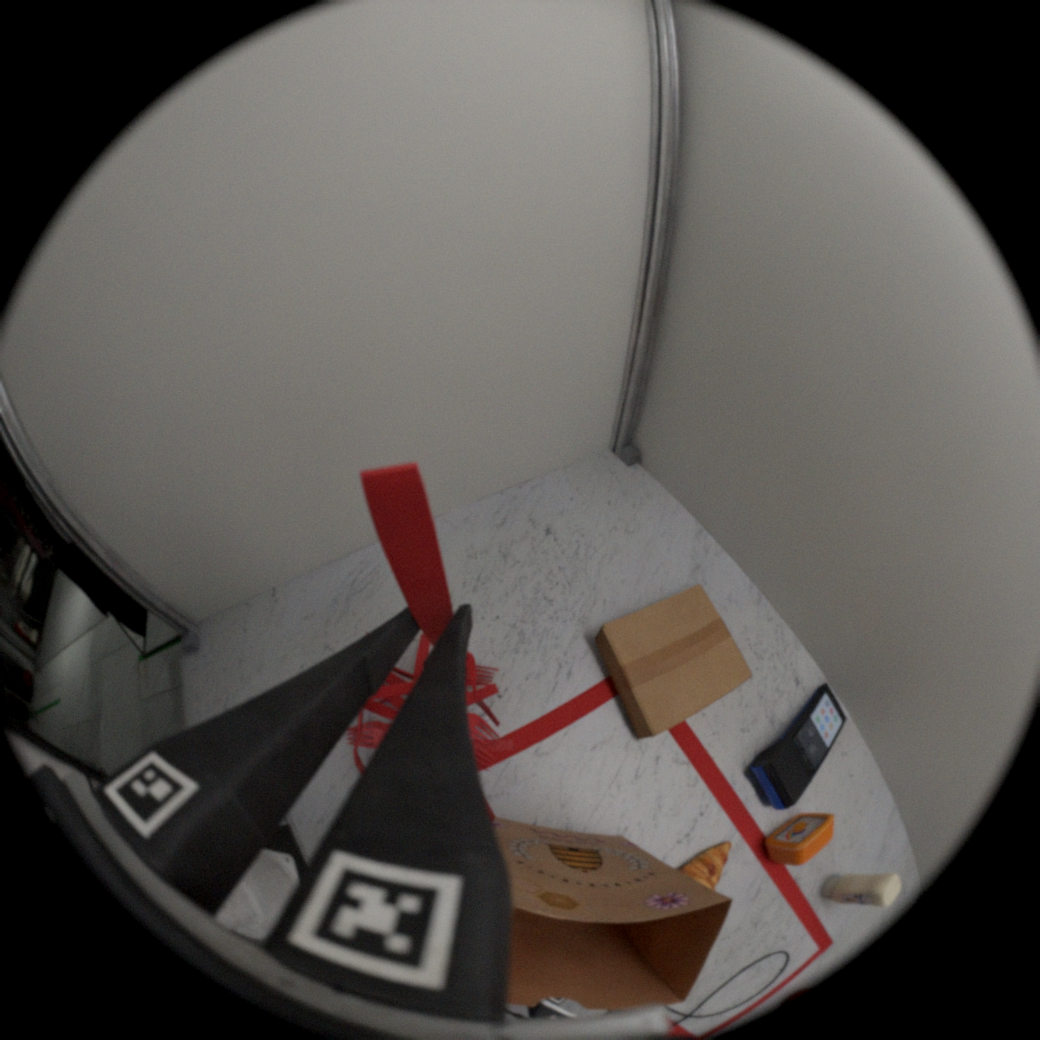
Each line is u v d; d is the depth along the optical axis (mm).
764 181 173
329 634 438
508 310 371
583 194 281
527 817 293
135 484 238
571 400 533
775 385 326
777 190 169
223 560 392
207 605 419
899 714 205
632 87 151
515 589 487
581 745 349
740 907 156
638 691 339
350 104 109
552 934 132
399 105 131
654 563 508
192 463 282
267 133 93
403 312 315
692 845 245
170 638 1068
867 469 244
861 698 282
